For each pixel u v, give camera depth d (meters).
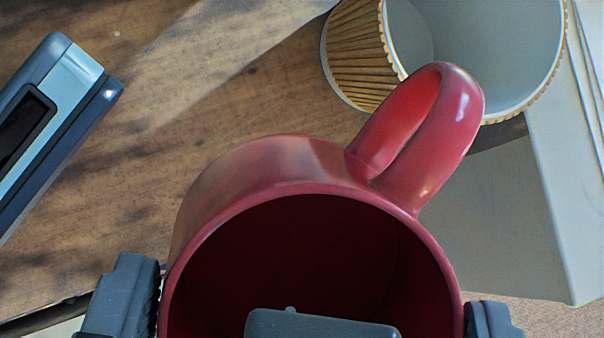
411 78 0.320
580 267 0.667
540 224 0.676
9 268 0.552
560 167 0.656
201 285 0.366
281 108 0.582
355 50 0.517
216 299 0.367
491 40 0.550
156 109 0.564
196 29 0.565
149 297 0.274
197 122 0.571
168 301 0.271
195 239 0.265
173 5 0.561
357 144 0.330
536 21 0.516
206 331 0.356
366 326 0.209
